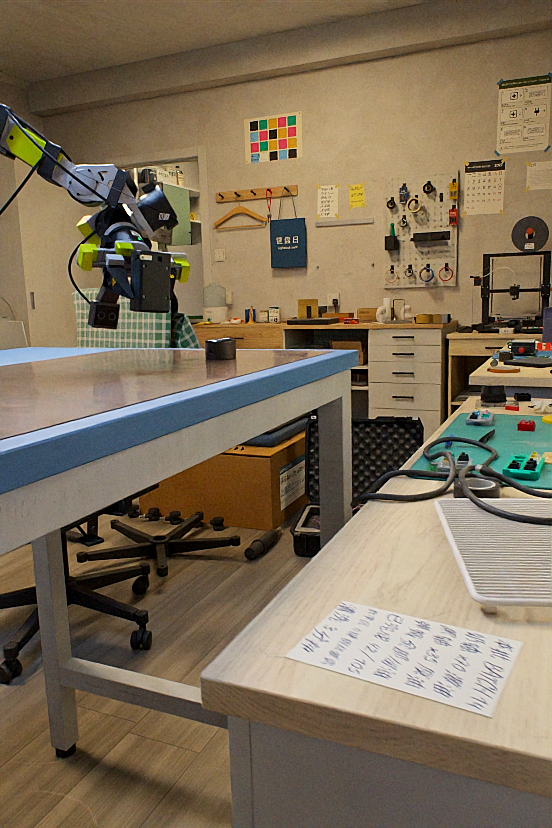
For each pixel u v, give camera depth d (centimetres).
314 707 40.5
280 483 285.6
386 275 445.8
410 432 279.3
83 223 103.3
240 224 484.6
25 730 154.6
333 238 458.4
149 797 132.7
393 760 40.2
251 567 244.0
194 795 132.9
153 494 302.2
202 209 493.5
